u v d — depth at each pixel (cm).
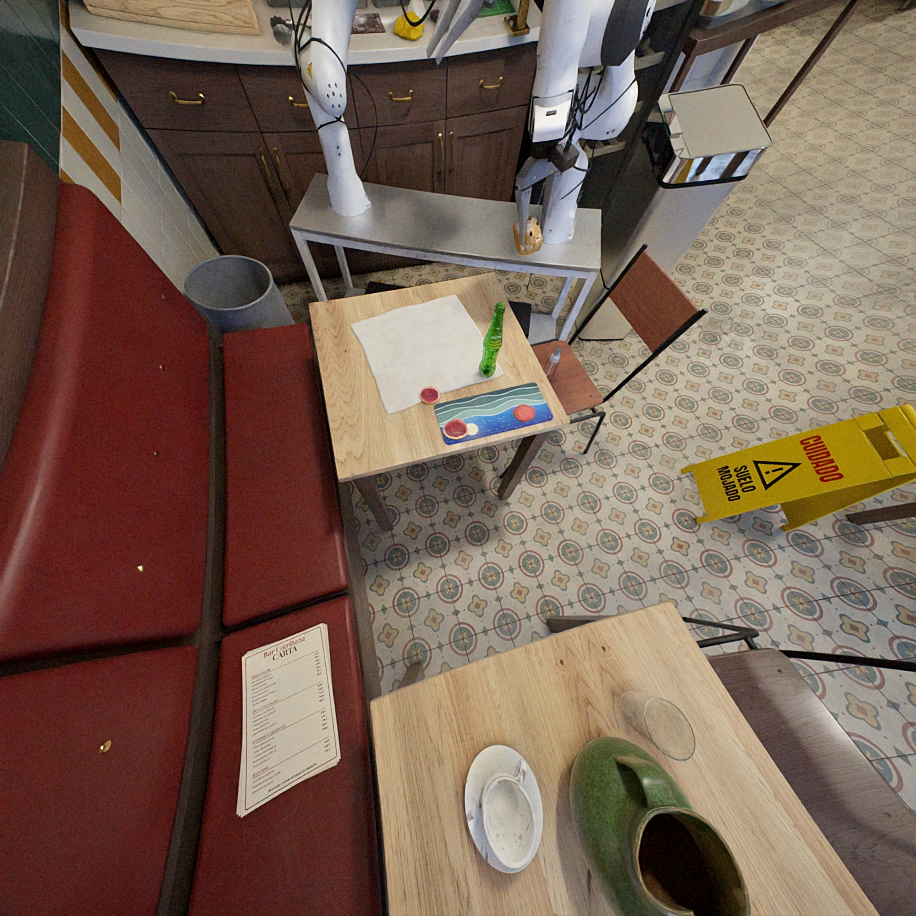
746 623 144.0
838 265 237.6
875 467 117.9
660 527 160.0
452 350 108.1
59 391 72.6
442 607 142.4
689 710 68.5
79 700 62.6
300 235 147.7
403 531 156.3
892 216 254.7
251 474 115.2
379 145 178.5
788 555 156.5
